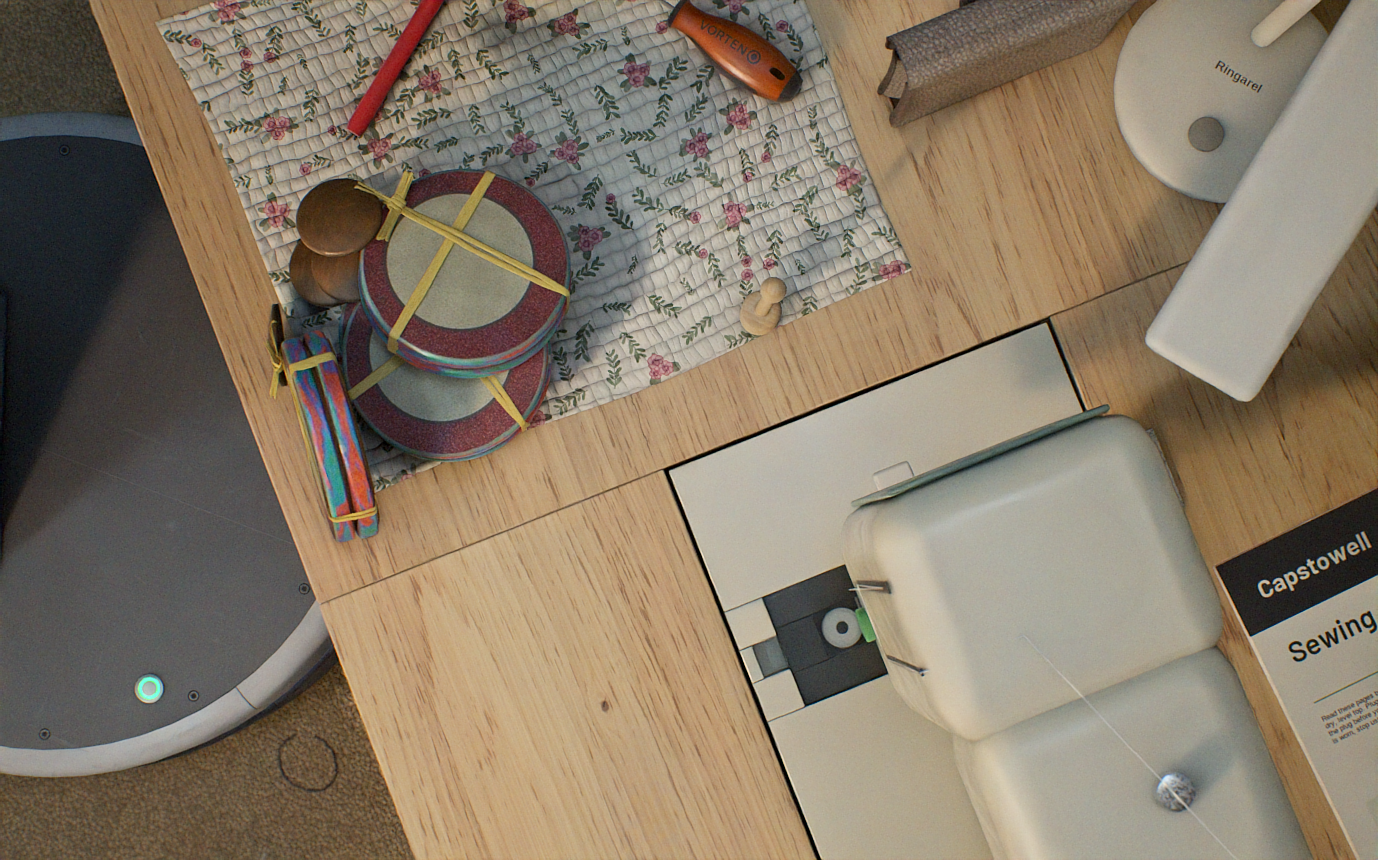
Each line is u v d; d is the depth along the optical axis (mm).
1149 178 1050
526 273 975
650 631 1031
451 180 987
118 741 1528
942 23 951
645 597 1032
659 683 1029
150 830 1761
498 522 1034
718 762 1026
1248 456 1040
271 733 1768
